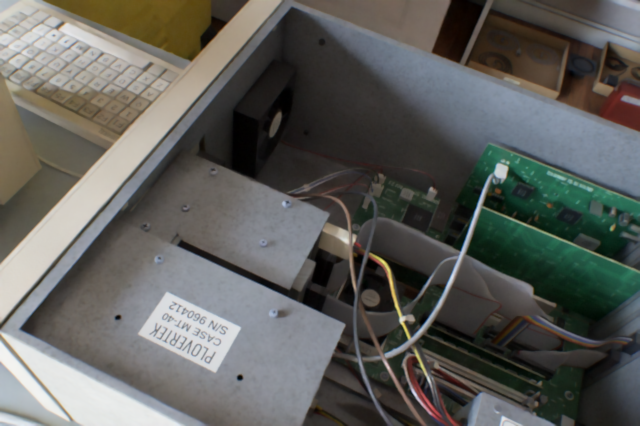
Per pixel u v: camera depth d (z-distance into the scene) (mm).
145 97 607
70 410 395
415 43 1749
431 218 567
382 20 1740
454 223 556
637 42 2172
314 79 542
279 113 516
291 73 504
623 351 425
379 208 569
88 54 634
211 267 336
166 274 330
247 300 327
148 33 1324
